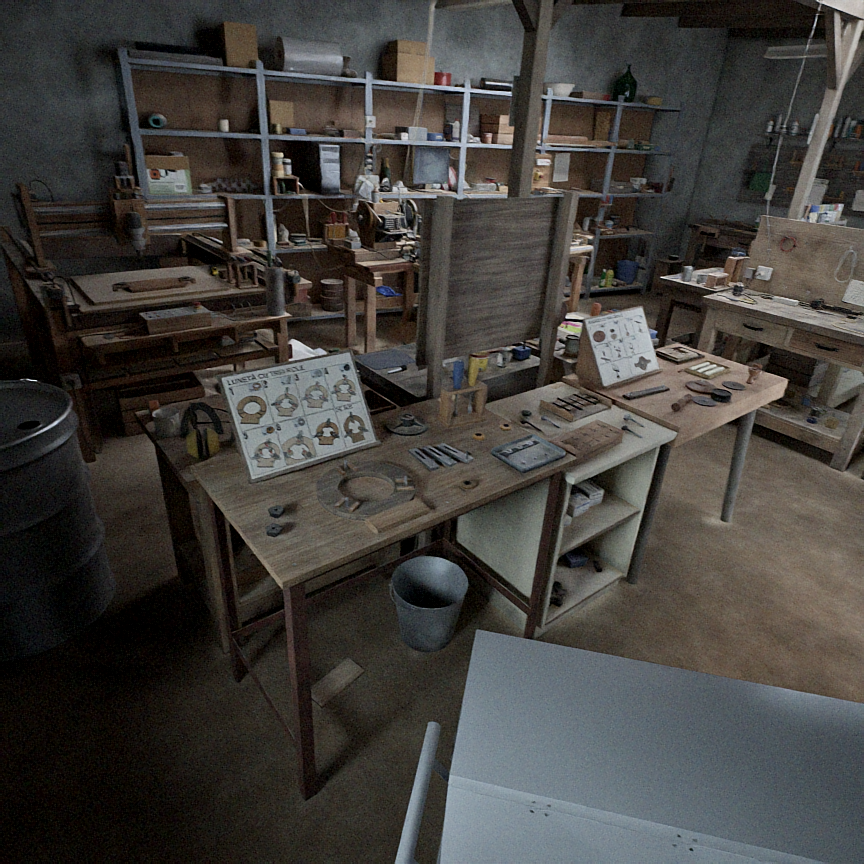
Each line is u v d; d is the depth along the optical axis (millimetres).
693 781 785
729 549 3023
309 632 2395
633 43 6640
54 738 1941
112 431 3787
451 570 2415
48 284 2975
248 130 5204
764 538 3122
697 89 7325
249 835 1711
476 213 2257
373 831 1737
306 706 1628
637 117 7051
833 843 725
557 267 2598
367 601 2566
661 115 7238
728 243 7262
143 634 2342
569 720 857
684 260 7747
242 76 5014
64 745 1922
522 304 2616
